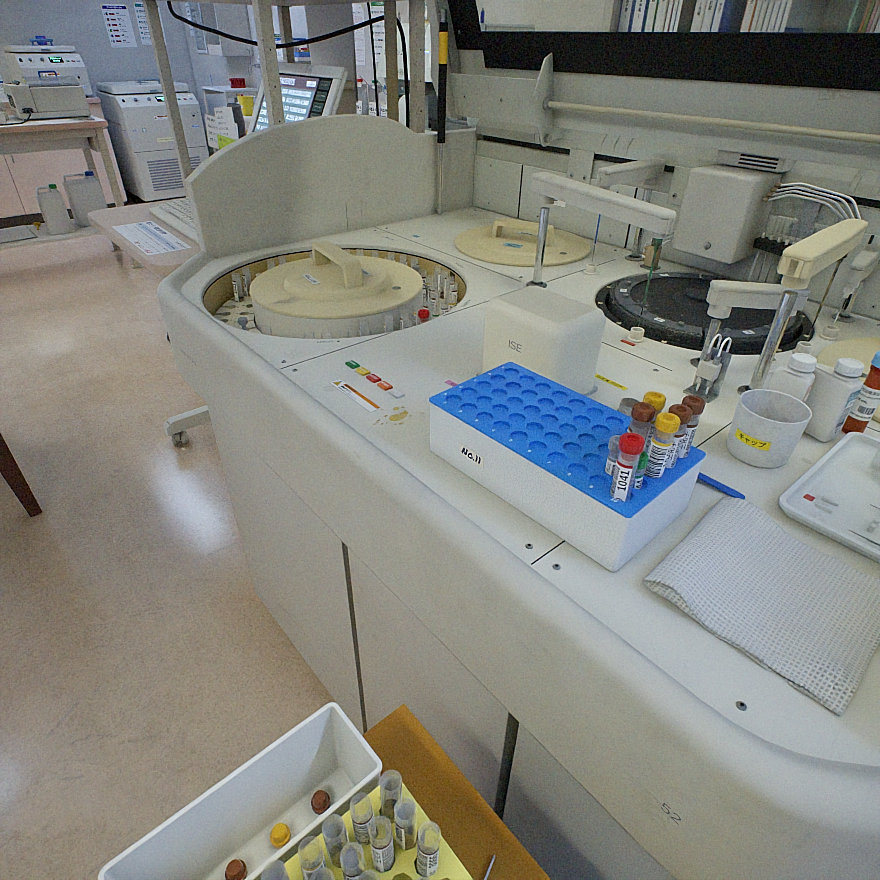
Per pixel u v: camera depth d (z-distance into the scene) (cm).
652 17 187.1
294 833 52.4
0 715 129.4
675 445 46.3
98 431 222.0
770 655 40.2
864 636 41.5
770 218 95.8
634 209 75.5
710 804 35.8
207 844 47.9
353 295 93.6
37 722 128.2
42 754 122.6
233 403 83.2
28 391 246.1
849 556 48.4
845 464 58.6
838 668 38.7
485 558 46.6
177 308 88.9
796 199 92.3
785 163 89.0
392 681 92.3
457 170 139.0
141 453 210.8
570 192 85.0
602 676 39.4
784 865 35.1
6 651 142.8
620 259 113.3
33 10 448.2
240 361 74.9
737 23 178.7
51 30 459.8
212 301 102.2
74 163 452.7
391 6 141.2
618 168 96.3
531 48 110.4
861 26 156.6
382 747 59.1
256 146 106.7
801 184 88.9
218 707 131.6
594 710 41.6
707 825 36.8
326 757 54.6
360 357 77.4
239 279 106.1
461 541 48.3
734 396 70.1
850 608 43.6
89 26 473.5
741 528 48.9
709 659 40.2
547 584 43.9
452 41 122.7
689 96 94.0
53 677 137.2
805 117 83.4
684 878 41.0
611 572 46.7
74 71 429.9
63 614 152.1
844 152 81.8
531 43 109.7
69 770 120.0
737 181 89.1
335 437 60.6
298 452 69.7
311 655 128.7
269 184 111.3
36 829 111.0
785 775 32.7
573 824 63.0
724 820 35.6
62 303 326.3
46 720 128.6
